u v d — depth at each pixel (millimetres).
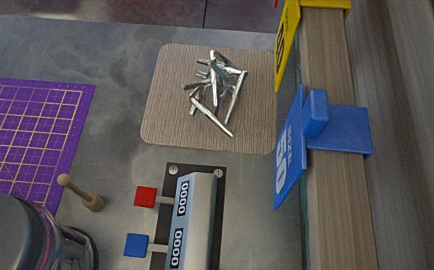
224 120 479
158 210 419
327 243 143
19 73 517
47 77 514
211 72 484
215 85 465
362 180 157
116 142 463
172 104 491
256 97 499
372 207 222
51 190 426
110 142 463
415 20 187
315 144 163
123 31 562
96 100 495
